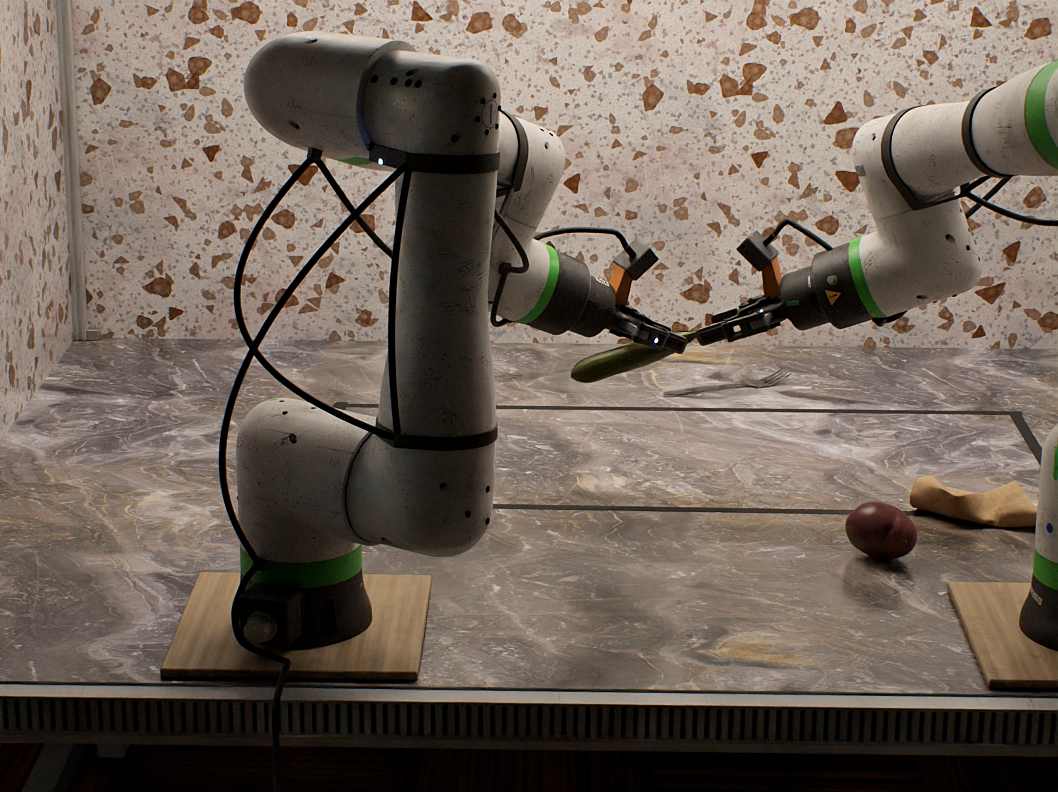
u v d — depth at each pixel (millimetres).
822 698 2393
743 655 2489
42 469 3047
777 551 2785
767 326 2804
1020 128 2439
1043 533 2484
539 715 2384
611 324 2843
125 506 2915
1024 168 2483
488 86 2256
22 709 2386
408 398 2314
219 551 2769
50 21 3436
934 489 2885
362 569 2717
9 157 3189
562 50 3502
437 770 3824
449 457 2321
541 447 3152
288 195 3576
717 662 2471
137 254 3608
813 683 2421
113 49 3510
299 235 3595
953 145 2577
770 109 3526
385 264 3608
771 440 3190
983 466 3093
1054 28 3483
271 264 3610
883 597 2649
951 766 3855
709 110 3528
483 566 2730
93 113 3541
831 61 3503
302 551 2449
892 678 2435
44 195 3410
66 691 2392
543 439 3185
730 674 2441
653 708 2377
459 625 2560
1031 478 3048
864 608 2617
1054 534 2465
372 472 2364
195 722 2391
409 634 2508
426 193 2266
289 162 3560
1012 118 2449
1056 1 3471
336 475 2378
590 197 3571
